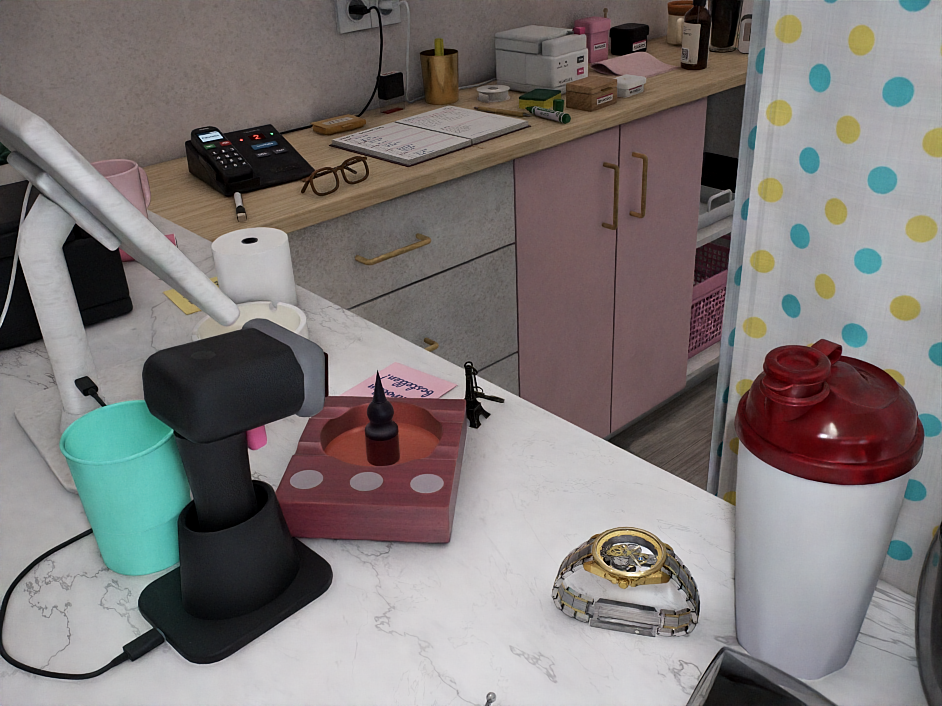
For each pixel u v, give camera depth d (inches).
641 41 89.41
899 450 17.62
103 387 33.38
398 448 28.15
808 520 18.27
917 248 25.57
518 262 70.04
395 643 22.29
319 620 23.09
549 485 27.50
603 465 28.25
